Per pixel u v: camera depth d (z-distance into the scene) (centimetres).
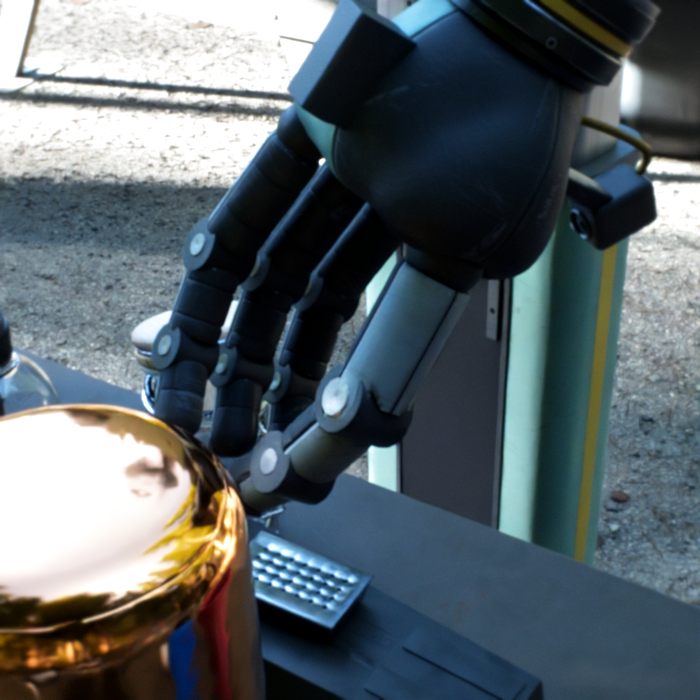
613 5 34.7
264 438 40.1
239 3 313.5
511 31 35.1
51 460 25.9
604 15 34.8
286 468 38.9
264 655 47.0
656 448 224.1
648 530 206.2
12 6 362.0
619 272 108.1
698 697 53.5
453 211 35.1
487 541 61.8
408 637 47.6
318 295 44.0
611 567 199.2
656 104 314.9
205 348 41.9
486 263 36.5
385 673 46.0
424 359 37.3
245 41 400.1
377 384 37.2
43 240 292.6
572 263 102.8
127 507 24.8
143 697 24.1
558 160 35.7
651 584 195.9
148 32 407.9
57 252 287.7
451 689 45.5
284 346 44.7
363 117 36.0
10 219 301.6
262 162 40.1
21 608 23.1
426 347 37.1
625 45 36.1
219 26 411.5
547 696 53.7
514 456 114.6
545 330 106.3
